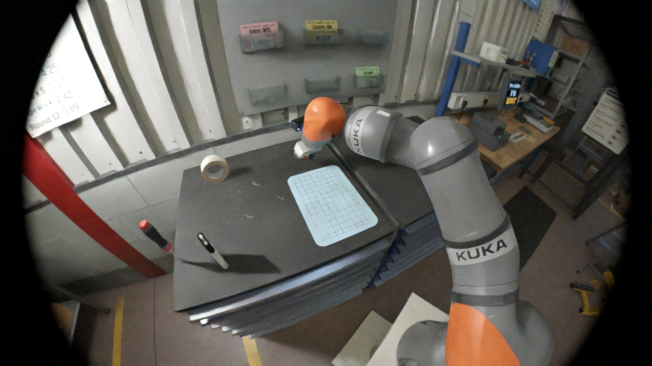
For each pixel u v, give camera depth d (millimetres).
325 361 993
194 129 843
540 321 212
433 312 605
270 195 785
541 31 1345
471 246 280
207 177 784
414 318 596
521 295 1172
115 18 411
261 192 796
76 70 409
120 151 708
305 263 584
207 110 795
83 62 411
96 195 716
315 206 745
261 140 1012
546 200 1953
